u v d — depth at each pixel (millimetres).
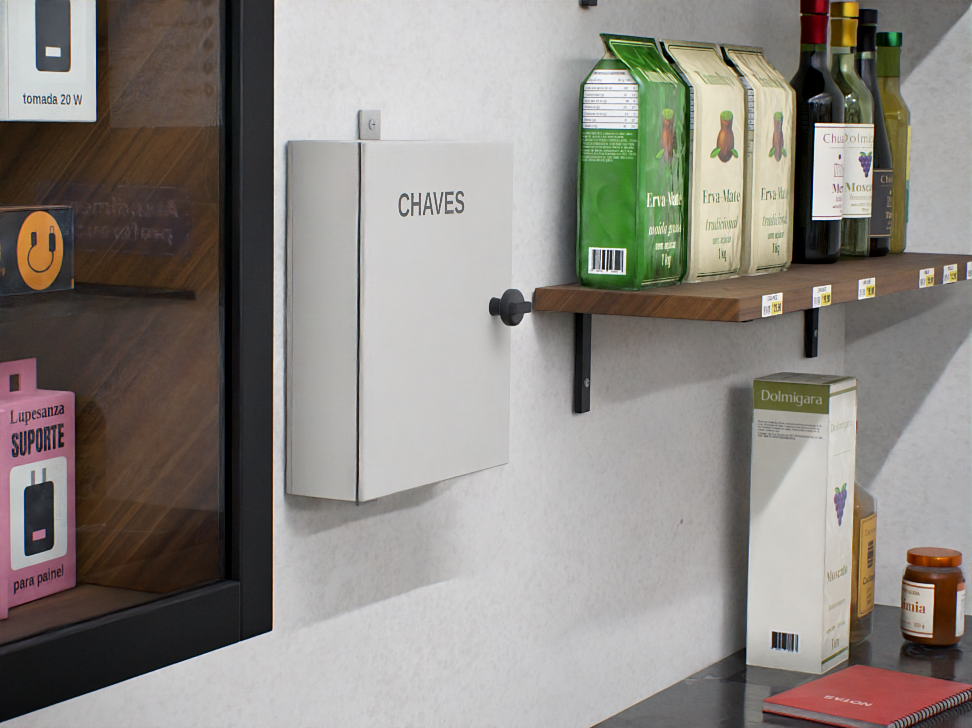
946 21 2818
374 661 1932
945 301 2850
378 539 1925
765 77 2370
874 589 2930
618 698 2376
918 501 2891
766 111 2336
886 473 2908
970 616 2852
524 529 2162
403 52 1910
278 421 1779
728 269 2287
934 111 2835
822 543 2528
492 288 1914
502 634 2136
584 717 2306
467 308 1878
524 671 2181
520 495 2150
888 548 2916
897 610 2882
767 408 2545
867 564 2679
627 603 2381
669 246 2162
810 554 2535
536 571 2190
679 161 2178
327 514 1851
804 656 2550
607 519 2324
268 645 1787
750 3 2571
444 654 2040
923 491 2886
